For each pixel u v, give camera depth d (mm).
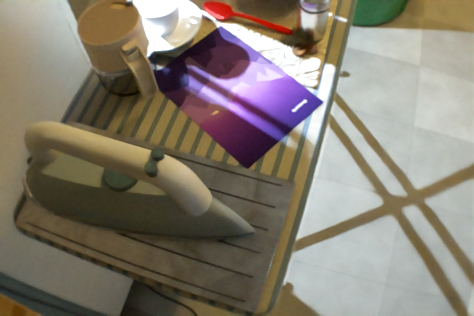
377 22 1769
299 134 576
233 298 475
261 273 488
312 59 634
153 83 565
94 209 480
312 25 616
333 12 680
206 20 683
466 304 1228
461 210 1385
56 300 845
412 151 1503
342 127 1564
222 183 545
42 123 433
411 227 1370
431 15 1824
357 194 1438
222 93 613
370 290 1282
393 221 1385
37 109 654
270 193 535
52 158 481
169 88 622
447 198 1409
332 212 1413
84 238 517
